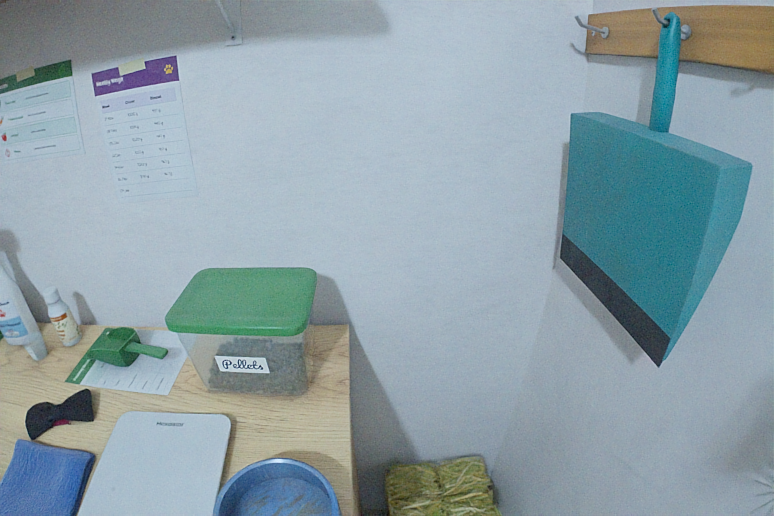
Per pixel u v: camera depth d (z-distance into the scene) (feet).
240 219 1.831
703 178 0.805
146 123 1.553
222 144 1.653
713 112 0.940
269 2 1.396
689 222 0.883
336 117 1.657
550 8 1.494
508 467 2.780
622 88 1.401
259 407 1.542
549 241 2.062
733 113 0.858
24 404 1.322
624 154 1.144
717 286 0.977
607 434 1.547
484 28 1.526
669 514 1.040
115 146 1.577
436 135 1.738
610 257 1.323
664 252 1.008
